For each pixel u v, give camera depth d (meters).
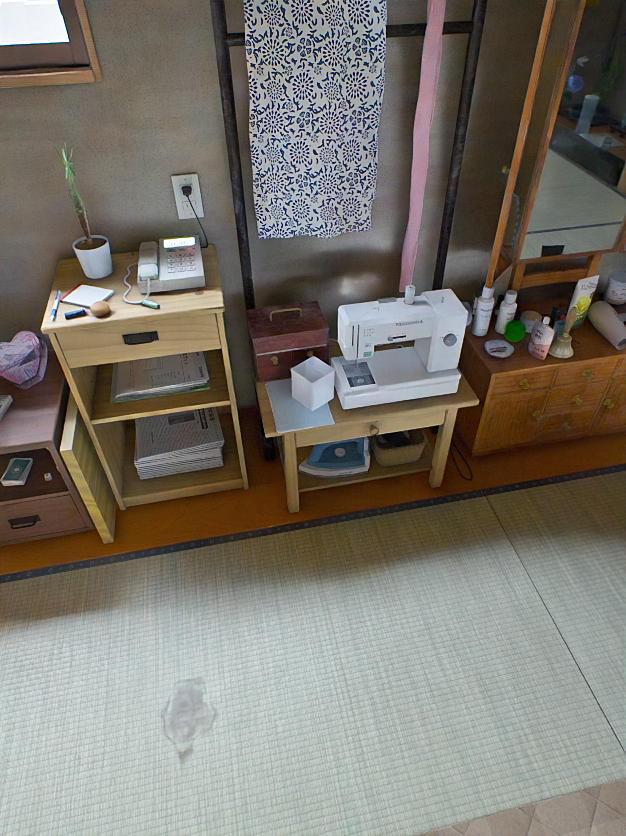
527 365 1.715
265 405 1.596
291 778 1.273
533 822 1.202
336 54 1.299
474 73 1.419
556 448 2.008
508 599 1.586
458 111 1.487
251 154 1.429
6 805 1.242
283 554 1.702
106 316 1.359
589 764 1.287
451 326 1.471
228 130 1.391
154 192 1.534
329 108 1.375
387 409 1.578
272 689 1.415
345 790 1.255
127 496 1.799
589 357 1.740
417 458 1.836
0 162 1.409
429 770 1.282
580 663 1.454
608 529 1.754
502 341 1.775
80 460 1.516
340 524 1.780
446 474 1.925
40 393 1.568
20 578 1.652
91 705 1.393
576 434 1.992
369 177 1.523
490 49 1.466
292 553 1.704
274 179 1.486
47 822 1.218
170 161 1.489
